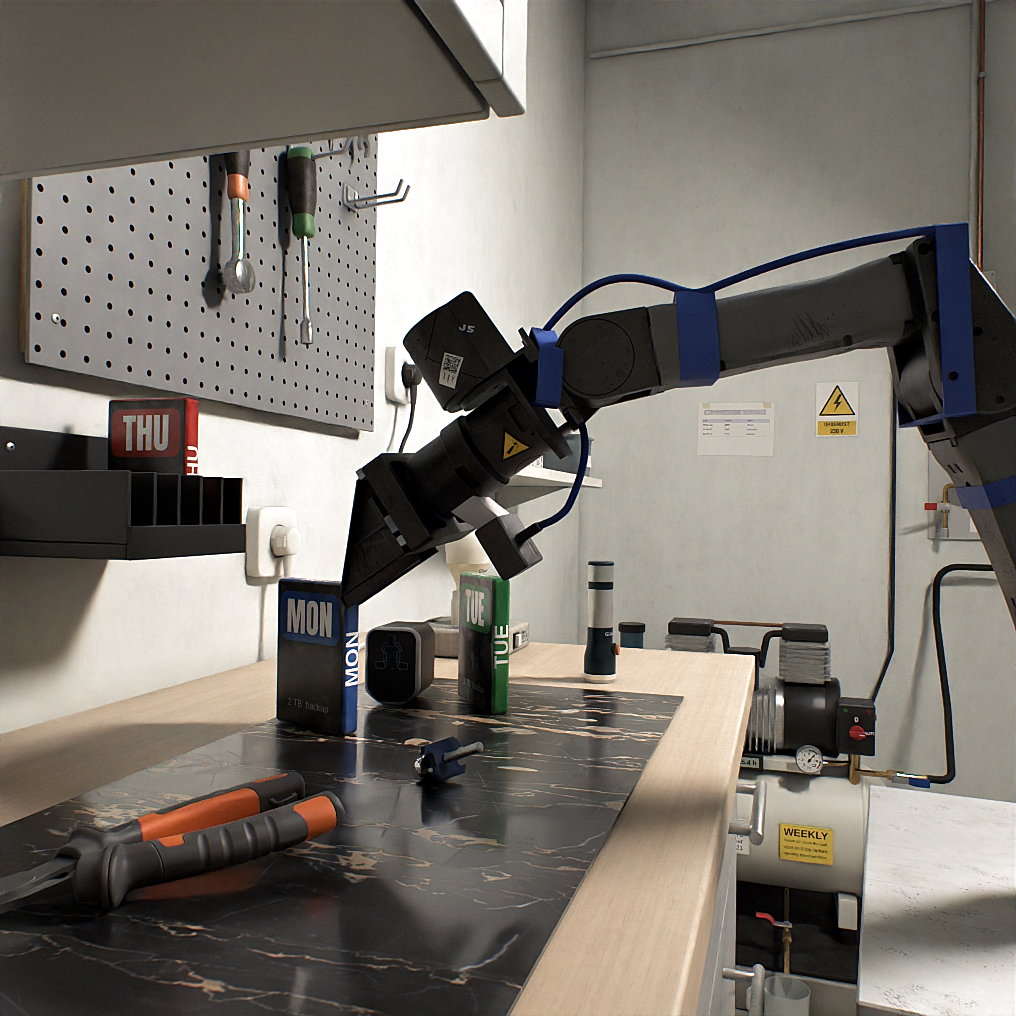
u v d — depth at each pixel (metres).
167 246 0.833
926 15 2.345
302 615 0.703
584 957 0.352
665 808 0.531
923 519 2.334
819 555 2.411
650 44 2.547
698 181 2.521
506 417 0.608
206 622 0.930
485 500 0.644
